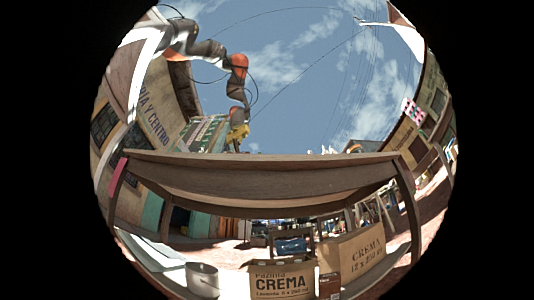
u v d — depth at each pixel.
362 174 0.325
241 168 0.322
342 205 0.753
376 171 0.332
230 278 0.263
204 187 0.272
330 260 0.262
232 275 0.306
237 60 0.525
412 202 0.173
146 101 0.883
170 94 1.471
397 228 0.549
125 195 0.400
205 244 1.630
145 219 0.647
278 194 0.280
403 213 0.870
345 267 0.182
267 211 0.734
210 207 0.700
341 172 0.333
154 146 1.239
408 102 0.513
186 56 0.310
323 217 1.589
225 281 0.218
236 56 0.515
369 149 6.230
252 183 0.298
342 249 0.248
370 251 0.200
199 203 0.704
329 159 0.310
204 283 0.105
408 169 2.290
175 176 0.277
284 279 0.182
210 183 0.284
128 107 0.094
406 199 0.219
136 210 0.529
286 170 0.335
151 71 0.761
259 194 0.277
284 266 0.214
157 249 0.169
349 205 0.711
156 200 1.075
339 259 0.219
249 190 0.283
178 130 1.927
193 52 0.318
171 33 0.118
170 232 1.338
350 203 0.705
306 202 0.688
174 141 1.790
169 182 0.257
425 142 1.338
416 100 1.526
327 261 0.276
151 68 0.729
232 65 0.545
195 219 2.188
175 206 2.785
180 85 1.650
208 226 2.766
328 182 0.308
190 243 1.252
